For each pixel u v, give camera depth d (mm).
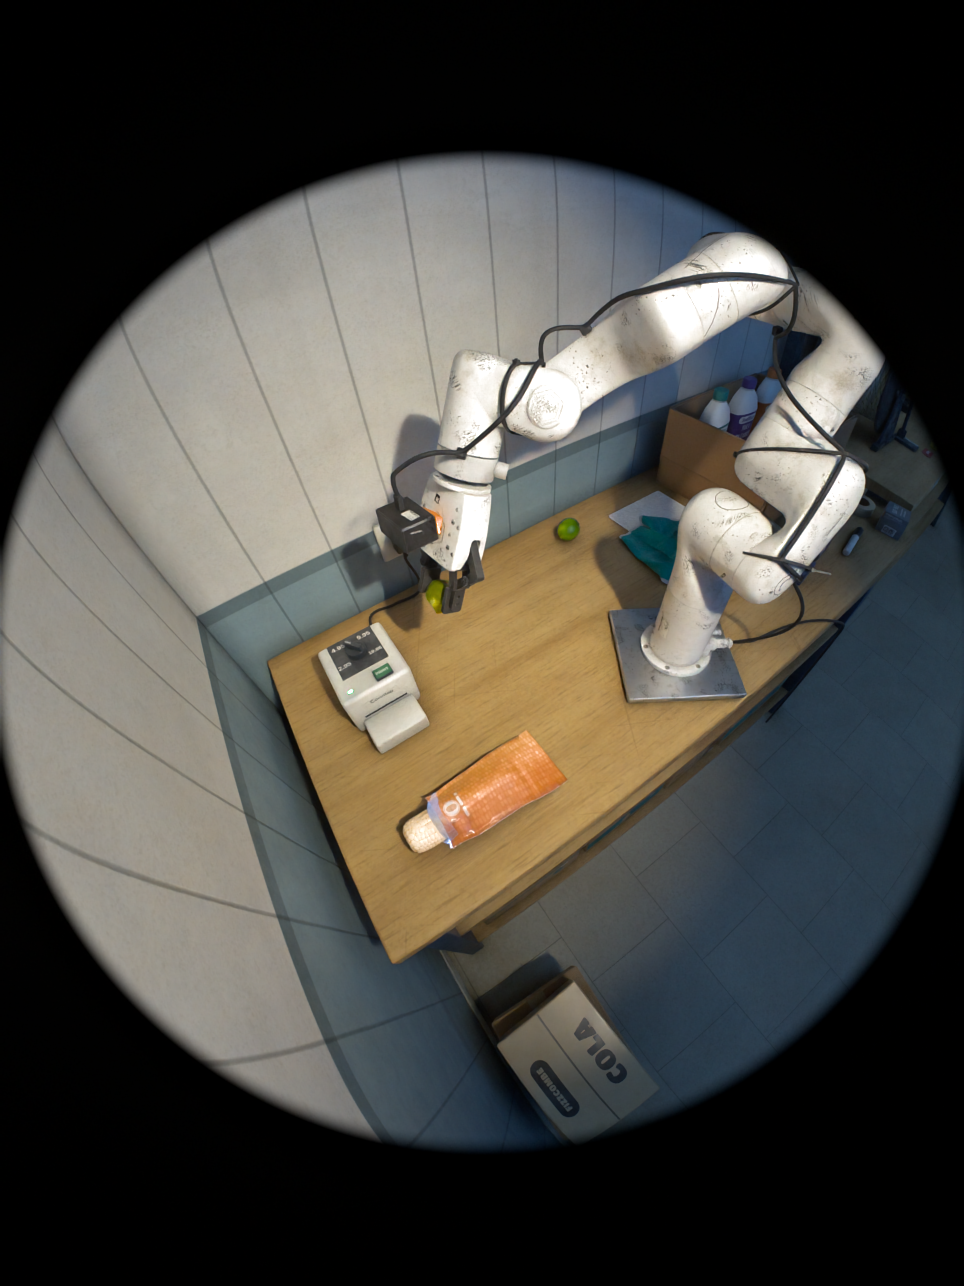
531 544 1015
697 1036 1050
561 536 984
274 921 422
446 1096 527
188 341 475
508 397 433
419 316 614
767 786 1462
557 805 647
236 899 377
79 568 392
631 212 649
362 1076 374
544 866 922
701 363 1006
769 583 490
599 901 1309
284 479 669
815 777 1456
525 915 1307
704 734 697
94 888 217
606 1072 719
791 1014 1032
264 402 579
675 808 1457
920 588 1929
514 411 439
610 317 439
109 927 210
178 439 544
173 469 565
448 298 617
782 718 1610
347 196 451
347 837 646
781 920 1202
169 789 371
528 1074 732
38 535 327
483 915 873
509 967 1222
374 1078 392
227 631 784
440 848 625
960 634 1732
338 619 917
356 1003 481
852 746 1504
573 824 628
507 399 434
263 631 831
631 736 703
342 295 540
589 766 679
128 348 435
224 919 339
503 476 512
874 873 1227
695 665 742
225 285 455
